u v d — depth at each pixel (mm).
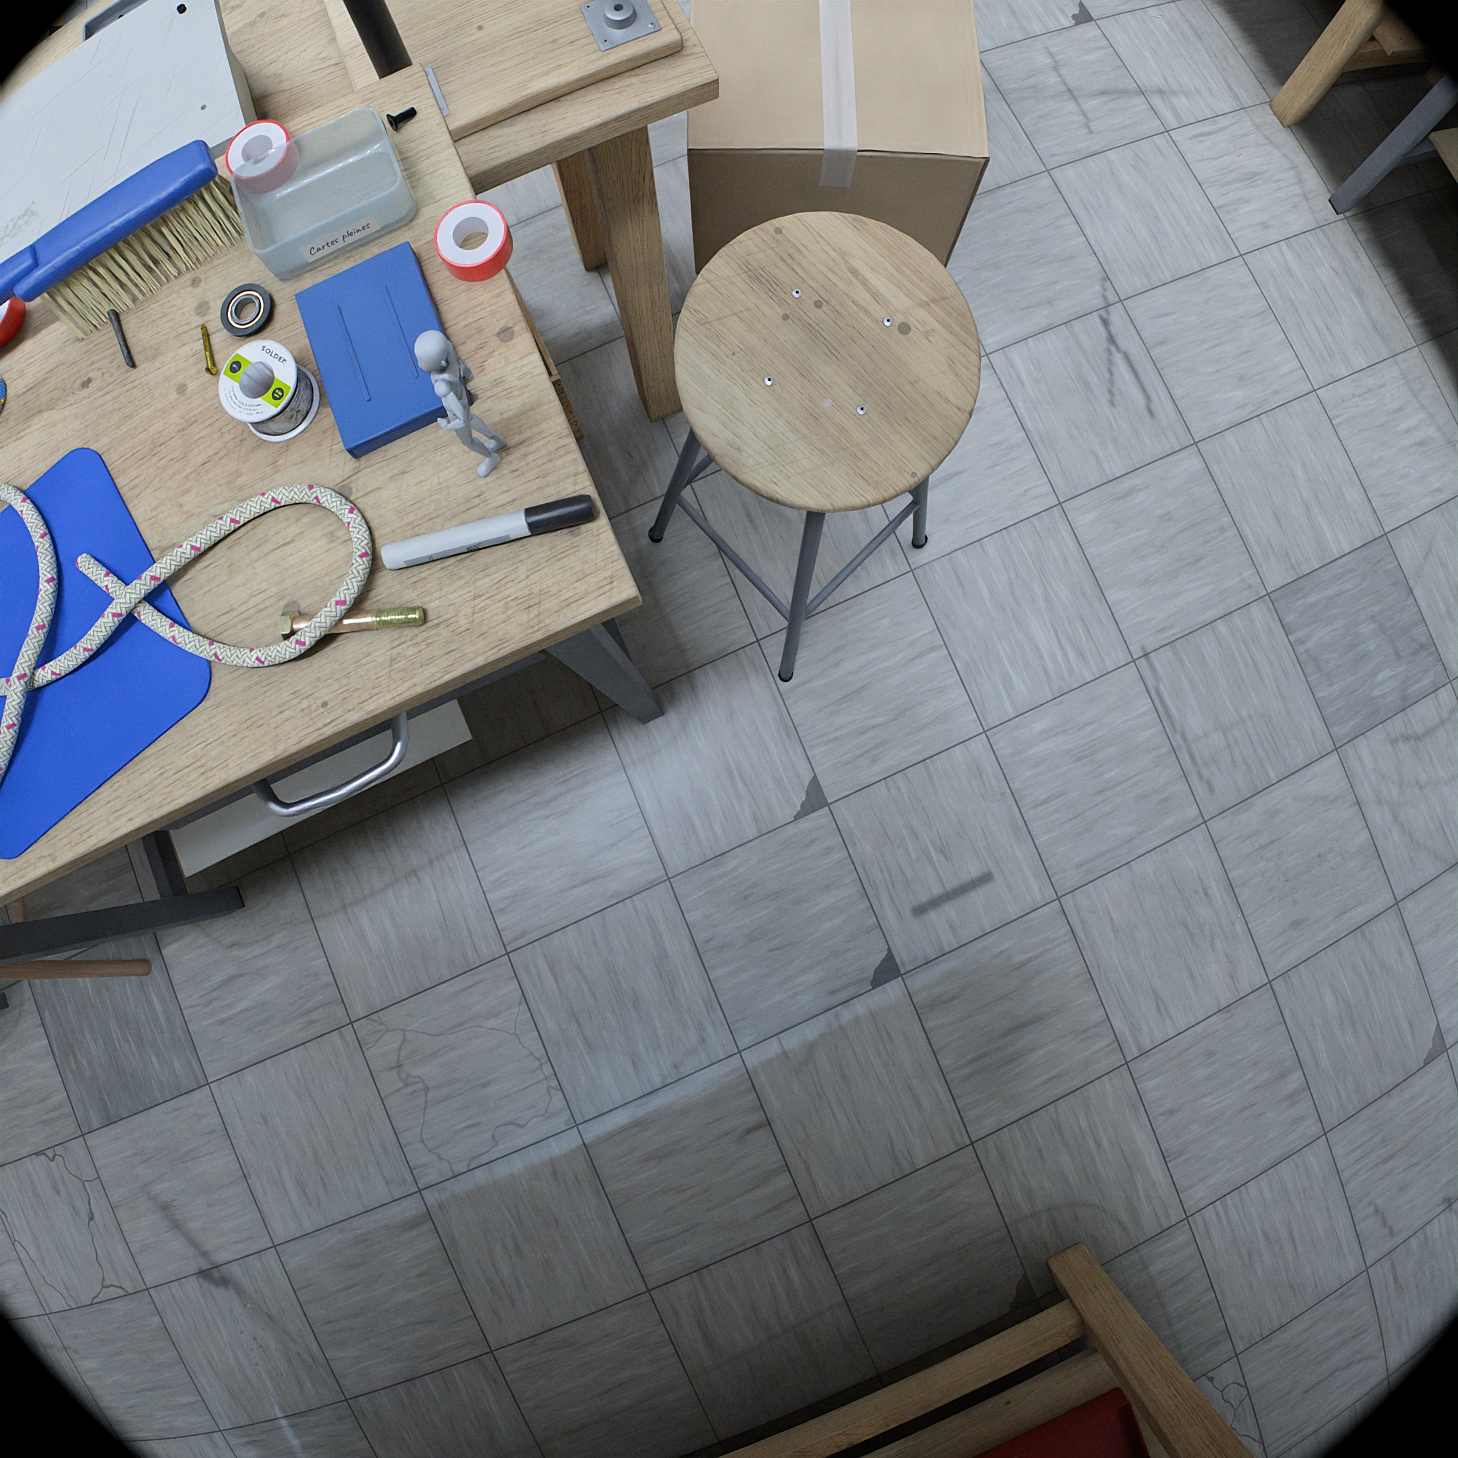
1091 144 1520
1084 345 1473
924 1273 1303
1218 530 1436
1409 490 1445
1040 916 1366
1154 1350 1003
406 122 544
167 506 514
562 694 1407
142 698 498
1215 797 1386
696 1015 1350
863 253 830
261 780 618
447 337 525
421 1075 1340
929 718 1401
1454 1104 1323
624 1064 1342
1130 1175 1318
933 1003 1351
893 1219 1313
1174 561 1430
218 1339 1285
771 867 1375
